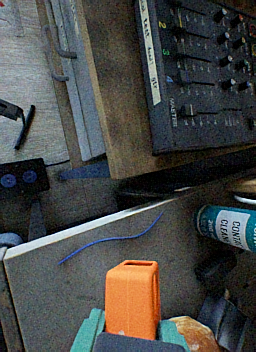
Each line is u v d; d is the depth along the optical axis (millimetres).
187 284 327
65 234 251
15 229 894
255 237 239
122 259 273
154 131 289
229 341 314
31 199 930
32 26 964
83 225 275
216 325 304
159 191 829
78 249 245
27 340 215
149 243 295
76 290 242
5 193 769
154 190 879
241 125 336
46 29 398
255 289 415
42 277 225
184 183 919
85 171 487
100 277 257
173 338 104
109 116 273
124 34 290
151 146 304
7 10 916
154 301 148
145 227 293
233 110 326
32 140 943
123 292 114
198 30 296
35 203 774
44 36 395
